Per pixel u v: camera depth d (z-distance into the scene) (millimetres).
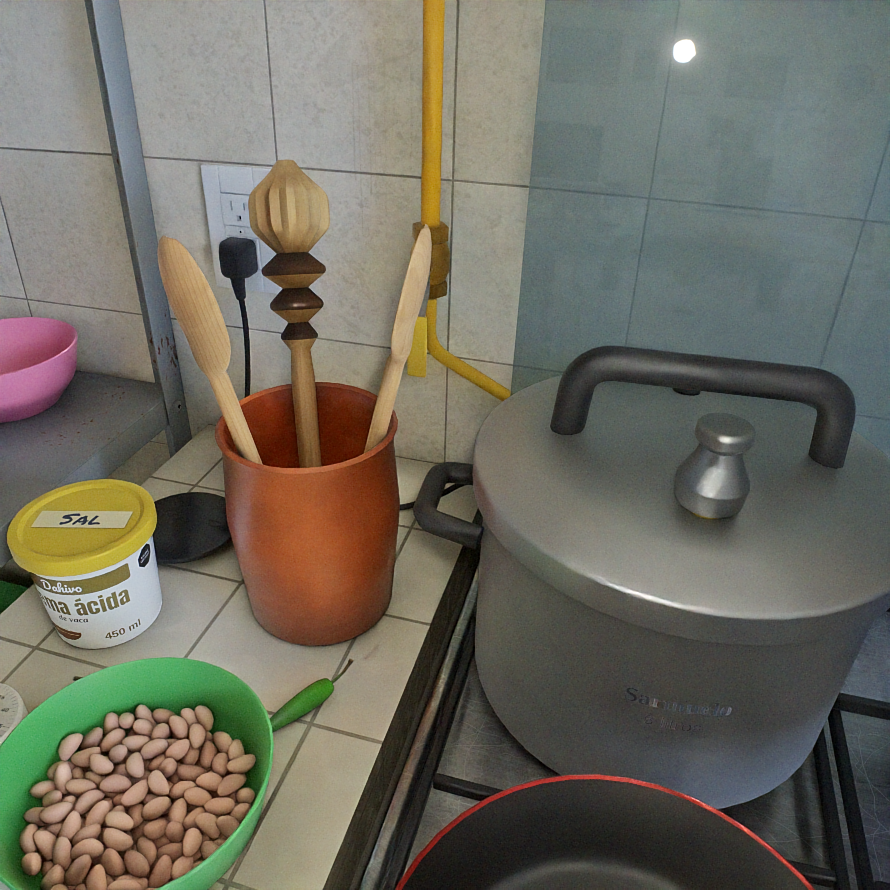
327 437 570
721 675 336
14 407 696
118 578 506
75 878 355
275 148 636
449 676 513
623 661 348
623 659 347
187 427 817
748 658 330
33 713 406
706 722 354
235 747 428
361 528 489
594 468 377
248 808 397
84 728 433
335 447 575
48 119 679
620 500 355
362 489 478
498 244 627
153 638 543
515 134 578
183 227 699
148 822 394
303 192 485
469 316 667
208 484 714
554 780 365
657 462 378
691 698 347
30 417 731
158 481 716
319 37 579
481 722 494
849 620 318
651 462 378
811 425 424
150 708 451
